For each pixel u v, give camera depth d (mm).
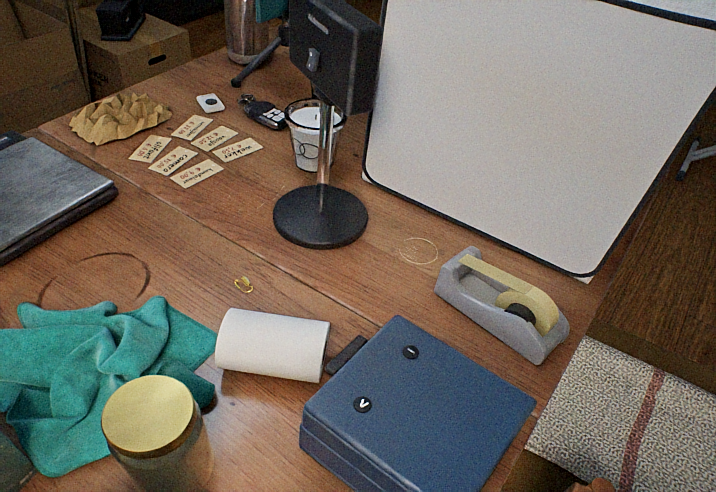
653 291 1700
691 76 481
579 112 563
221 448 502
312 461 500
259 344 519
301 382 558
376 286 661
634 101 523
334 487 484
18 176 713
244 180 792
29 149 757
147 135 857
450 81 629
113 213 721
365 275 673
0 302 602
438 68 628
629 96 523
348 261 688
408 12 607
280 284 652
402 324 500
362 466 429
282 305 629
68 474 474
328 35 519
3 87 1646
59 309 602
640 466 806
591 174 597
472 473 404
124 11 1965
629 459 813
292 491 479
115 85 2034
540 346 573
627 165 567
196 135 866
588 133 571
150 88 962
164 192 760
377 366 466
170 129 873
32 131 843
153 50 2009
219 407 532
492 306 605
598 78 530
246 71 973
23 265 644
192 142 850
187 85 979
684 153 2314
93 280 636
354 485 468
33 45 1642
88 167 788
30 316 548
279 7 898
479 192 702
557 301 665
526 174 645
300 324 535
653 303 1662
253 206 752
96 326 548
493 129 635
